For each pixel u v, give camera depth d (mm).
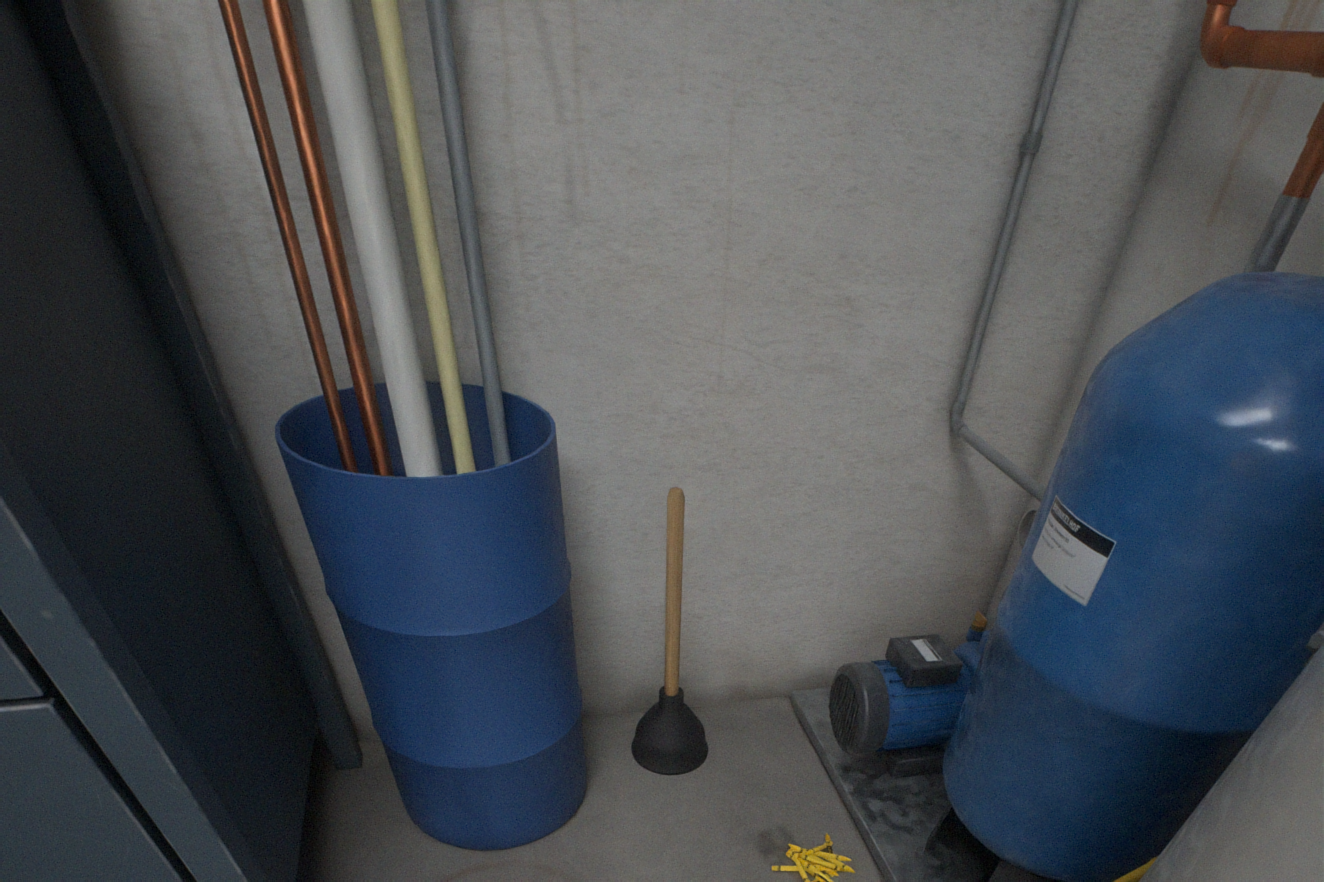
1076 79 881
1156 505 619
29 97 599
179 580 734
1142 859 872
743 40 784
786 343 1008
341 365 897
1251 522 587
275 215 712
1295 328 552
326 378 793
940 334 1051
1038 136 894
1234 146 866
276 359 877
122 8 666
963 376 1089
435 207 816
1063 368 1133
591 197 845
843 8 786
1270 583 612
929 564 1332
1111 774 781
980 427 1168
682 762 1284
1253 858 419
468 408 935
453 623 848
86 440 602
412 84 746
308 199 786
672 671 1199
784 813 1252
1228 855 445
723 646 1345
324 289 842
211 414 841
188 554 765
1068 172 948
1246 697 694
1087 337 1108
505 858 1139
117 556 622
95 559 587
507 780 1042
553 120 791
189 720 707
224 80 712
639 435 1044
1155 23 863
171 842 646
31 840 608
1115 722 742
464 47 737
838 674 1199
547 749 1050
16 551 457
